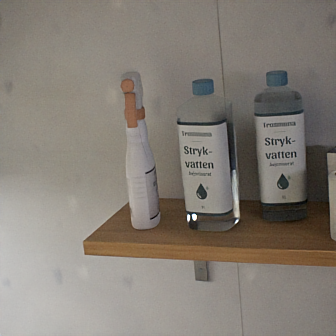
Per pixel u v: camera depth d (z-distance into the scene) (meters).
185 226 1.418
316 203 1.463
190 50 1.476
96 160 1.600
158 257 1.359
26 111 1.622
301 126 1.349
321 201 1.473
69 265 1.689
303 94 1.430
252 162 1.496
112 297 1.676
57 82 1.582
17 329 1.779
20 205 1.688
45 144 1.628
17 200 1.687
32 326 1.764
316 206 1.449
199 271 1.586
